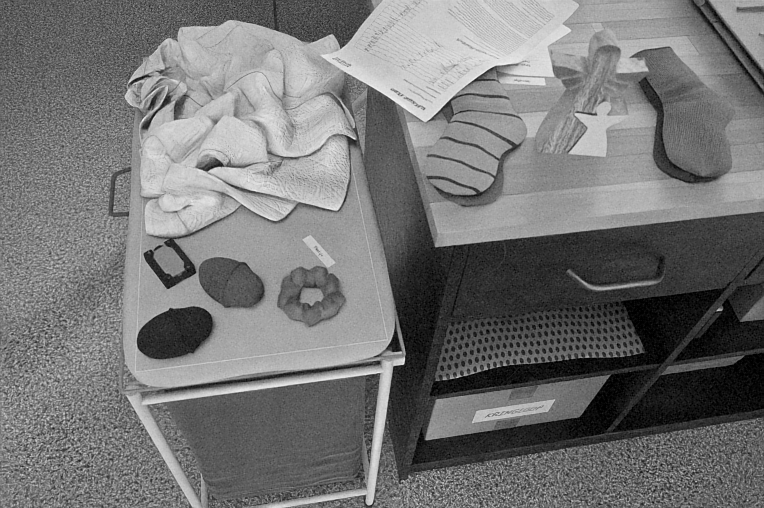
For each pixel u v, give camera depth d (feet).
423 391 3.479
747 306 3.908
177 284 2.918
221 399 3.032
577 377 3.740
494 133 2.524
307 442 3.599
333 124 3.288
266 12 7.761
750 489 4.718
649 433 4.880
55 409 4.797
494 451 4.488
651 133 2.673
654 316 3.810
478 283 2.725
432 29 2.934
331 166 3.317
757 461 4.843
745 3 3.084
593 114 2.425
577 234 2.563
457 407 4.129
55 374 4.956
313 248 3.071
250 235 3.098
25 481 4.489
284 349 2.761
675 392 4.818
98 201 5.956
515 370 3.714
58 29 7.372
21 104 6.638
